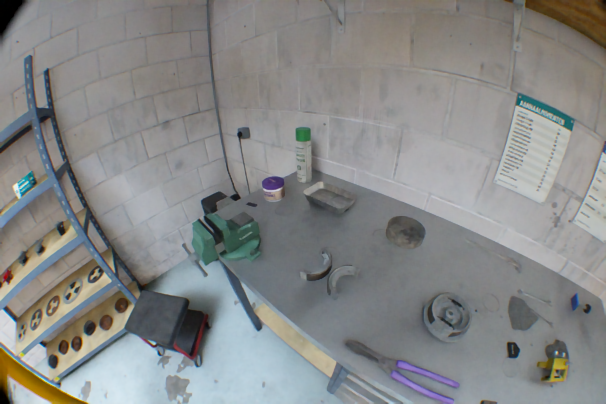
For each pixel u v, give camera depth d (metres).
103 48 0.554
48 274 0.615
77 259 0.832
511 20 0.232
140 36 0.702
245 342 1.105
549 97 0.270
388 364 0.310
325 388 0.886
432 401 0.241
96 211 0.913
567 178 0.311
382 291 0.462
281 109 0.988
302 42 0.711
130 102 0.878
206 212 1.387
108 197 0.967
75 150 0.681
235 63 1.028
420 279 0.482
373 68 0.605
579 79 0.160
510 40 0.273
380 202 0.779
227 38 0.961
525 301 0.362
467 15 0.317
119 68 0.711
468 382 0.251
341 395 0.611
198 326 1.049
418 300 0.432
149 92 0.947
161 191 1.291
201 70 1.153
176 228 1.490
